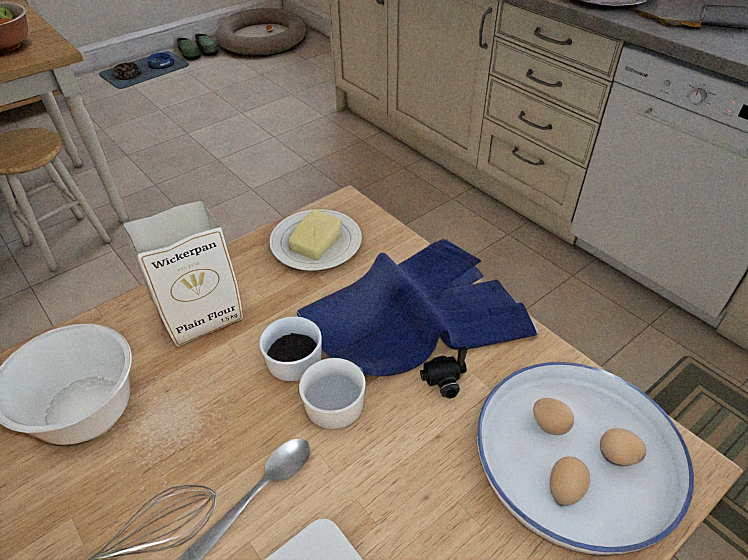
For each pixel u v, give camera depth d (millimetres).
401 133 2938
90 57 3568
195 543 665
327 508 693
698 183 1771
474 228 2475
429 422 774
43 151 2108
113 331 772
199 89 3422
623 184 1976
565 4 1822
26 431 666
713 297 1910
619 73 1799
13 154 2100
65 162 2889
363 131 3057
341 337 877
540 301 2166
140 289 962
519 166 2332
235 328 897
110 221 2551
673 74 1674
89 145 2254
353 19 2734
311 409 742
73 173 2820
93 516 693
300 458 736
